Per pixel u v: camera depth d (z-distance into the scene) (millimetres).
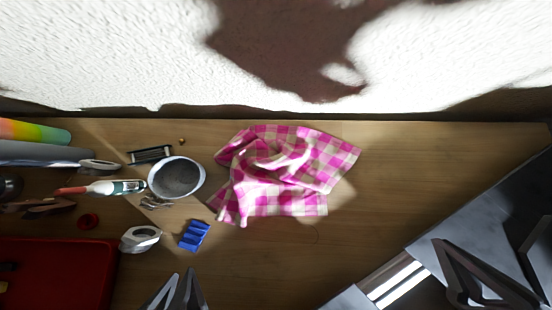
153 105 341
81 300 282
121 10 138
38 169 350
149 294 281
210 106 336
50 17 147
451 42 160
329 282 270
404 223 284
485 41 157
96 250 301
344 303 232
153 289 282
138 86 264
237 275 280
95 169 297
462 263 170
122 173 337
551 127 399
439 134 318
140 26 153
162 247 298
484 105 293
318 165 312
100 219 317
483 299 178
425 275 239
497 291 142
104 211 320
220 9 135
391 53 176
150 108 358
